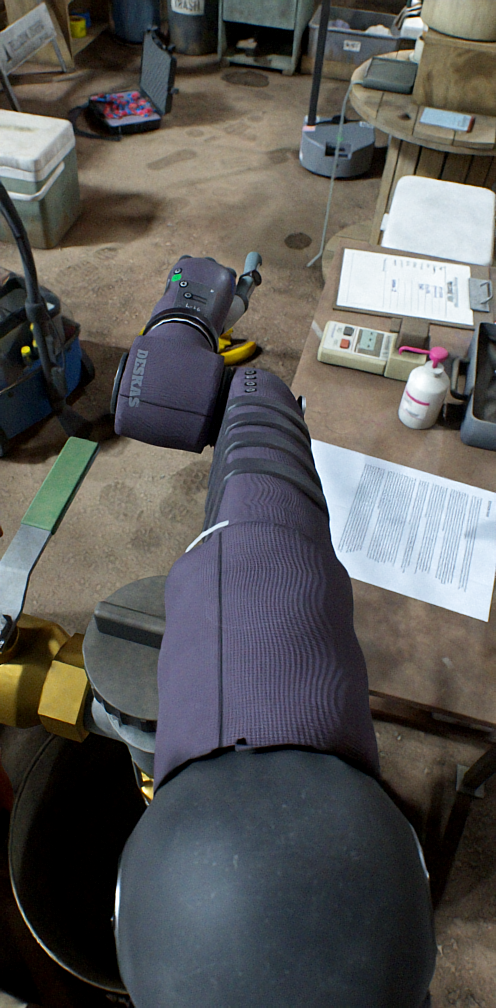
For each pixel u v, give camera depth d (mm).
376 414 1200
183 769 230
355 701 237
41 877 1277
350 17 4021
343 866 184
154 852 198
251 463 343
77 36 4054
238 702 226
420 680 898
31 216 2685
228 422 409
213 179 3202
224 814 194
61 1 3693
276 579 262
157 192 3109
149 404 478
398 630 942
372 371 1253
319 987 171
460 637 939
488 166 2263
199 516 1990
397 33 4018
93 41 4217
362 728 234
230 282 633
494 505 1083
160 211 3008
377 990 176
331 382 1246
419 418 1158
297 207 3073
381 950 178
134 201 3054
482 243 1593
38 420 2103
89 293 2625
